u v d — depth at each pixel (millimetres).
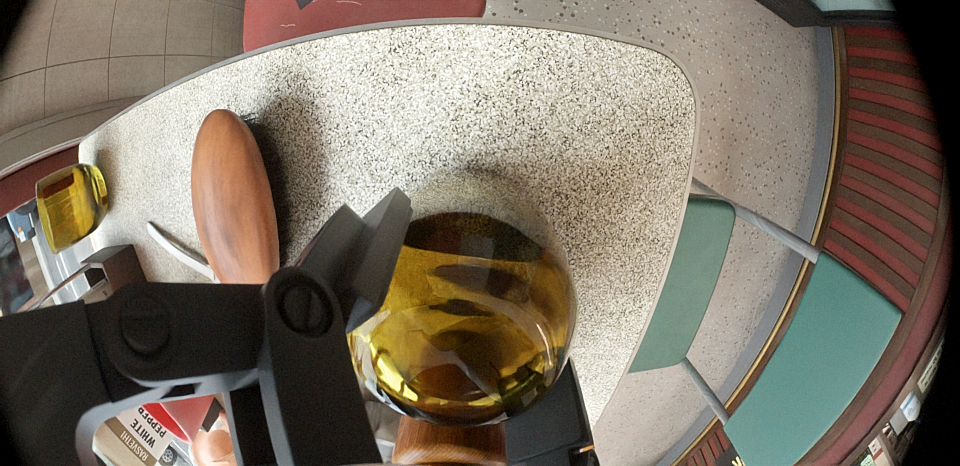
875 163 292
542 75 118
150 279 199
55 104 122
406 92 125
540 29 109
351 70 122
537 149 131
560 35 109
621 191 135
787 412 211
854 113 351
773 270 895
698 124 116
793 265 819
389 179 143
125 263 173
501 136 131
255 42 331
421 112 129
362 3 310
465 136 132
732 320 1016
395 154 138
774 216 802
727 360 1121
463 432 108
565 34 108
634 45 106
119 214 172
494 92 123
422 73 121
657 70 109
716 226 388
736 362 1127
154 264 189
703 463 1090
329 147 138
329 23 322
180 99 128
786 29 479
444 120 130
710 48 617
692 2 563
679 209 135
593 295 160
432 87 124
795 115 619
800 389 200
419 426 114
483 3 309
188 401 136
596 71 114
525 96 122
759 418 266
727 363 1130
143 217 169
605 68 113
